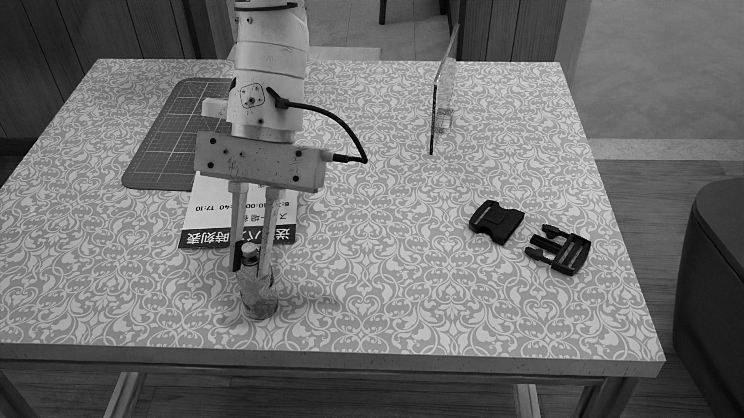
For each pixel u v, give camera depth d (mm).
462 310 692
